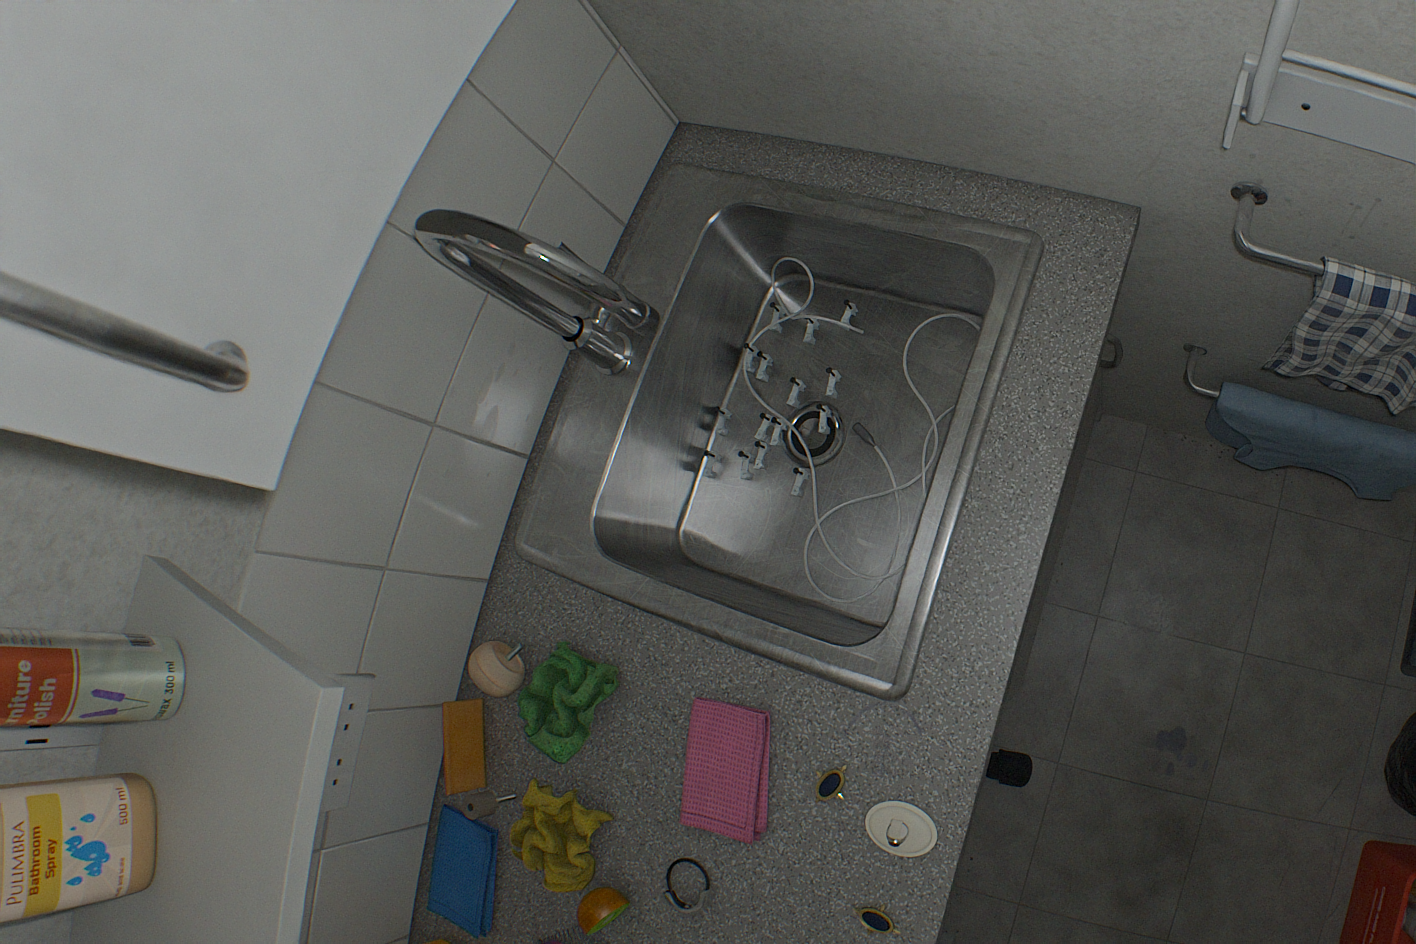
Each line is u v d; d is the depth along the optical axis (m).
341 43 0.211
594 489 0.743
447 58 0.264
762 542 0.903
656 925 0.632
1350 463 1.222
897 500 0.913
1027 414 0.769
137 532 0.326
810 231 0.862
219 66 0.166
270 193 0.201
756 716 0.677
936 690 0.701
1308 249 0.818
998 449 0.760
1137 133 0.701
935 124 0.766
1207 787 1.513
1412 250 0.756
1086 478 1.676
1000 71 0.657
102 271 0.144
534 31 0.590
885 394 0.951
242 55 0.173
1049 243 0.817
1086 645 1.588
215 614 0.319
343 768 0.518
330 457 0.489
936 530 0.737
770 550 0.900
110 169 0.139
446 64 0.265
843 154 0.847
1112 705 1.557
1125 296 1.076
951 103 0.723
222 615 0.320
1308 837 1.484
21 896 0.188
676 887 0.644
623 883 0.642
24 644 0.211
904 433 0.938
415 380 0.570
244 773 0.295
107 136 0.135
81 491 0.284
